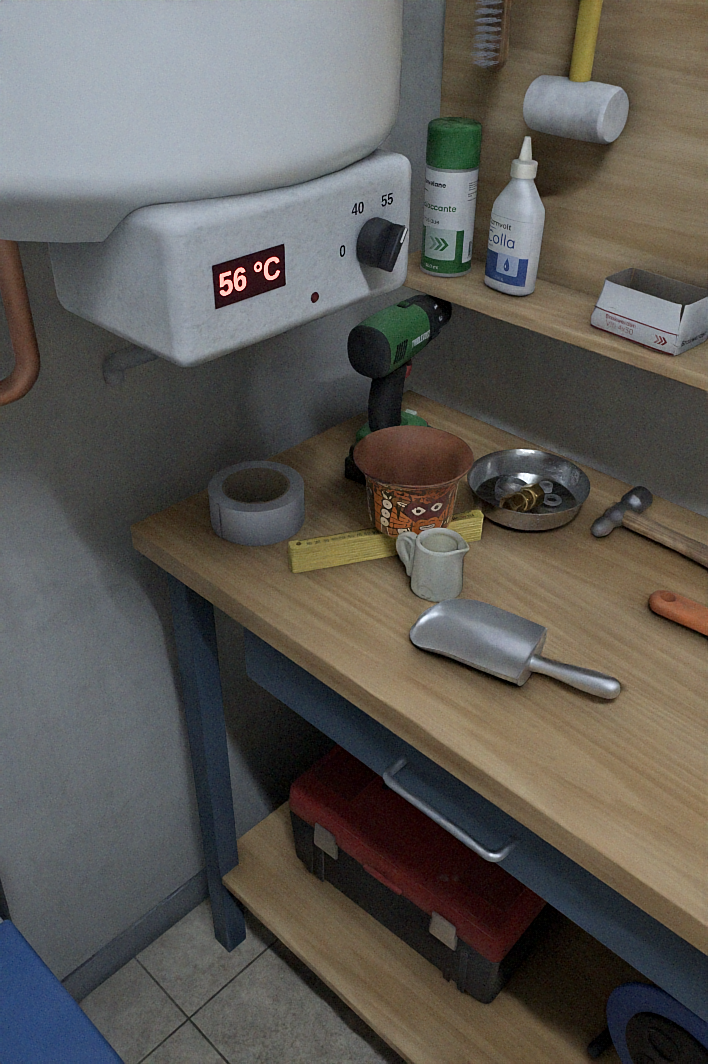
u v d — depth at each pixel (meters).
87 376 1.084
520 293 1.123
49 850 1.374
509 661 0.947
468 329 1.321
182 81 0.523
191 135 0.541
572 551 1.107
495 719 0.888
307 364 1.346
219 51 0.525
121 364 0.994
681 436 1.153
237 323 0.611
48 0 0.486
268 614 1.009
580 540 1.125
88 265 0.624
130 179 0.544
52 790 1.326
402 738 0.910
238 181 0.572
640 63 0.982
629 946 0.836
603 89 0.968
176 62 0.517
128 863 1.527
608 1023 1.227
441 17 1.147
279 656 1.067
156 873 1.596
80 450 1.120
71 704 1.283
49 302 1.010
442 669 0.942
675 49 0.952
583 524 1.153
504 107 1.115
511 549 1.109
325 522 1.152
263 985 1.600
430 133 1.101
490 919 1.269
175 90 0.524
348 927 1.453
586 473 1.250
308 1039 1.527
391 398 1.162
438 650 0.931
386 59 0.629
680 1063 1.117
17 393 0.839
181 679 1.300
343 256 0.657
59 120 0.519
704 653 0.965
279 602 1.026
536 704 0.904
